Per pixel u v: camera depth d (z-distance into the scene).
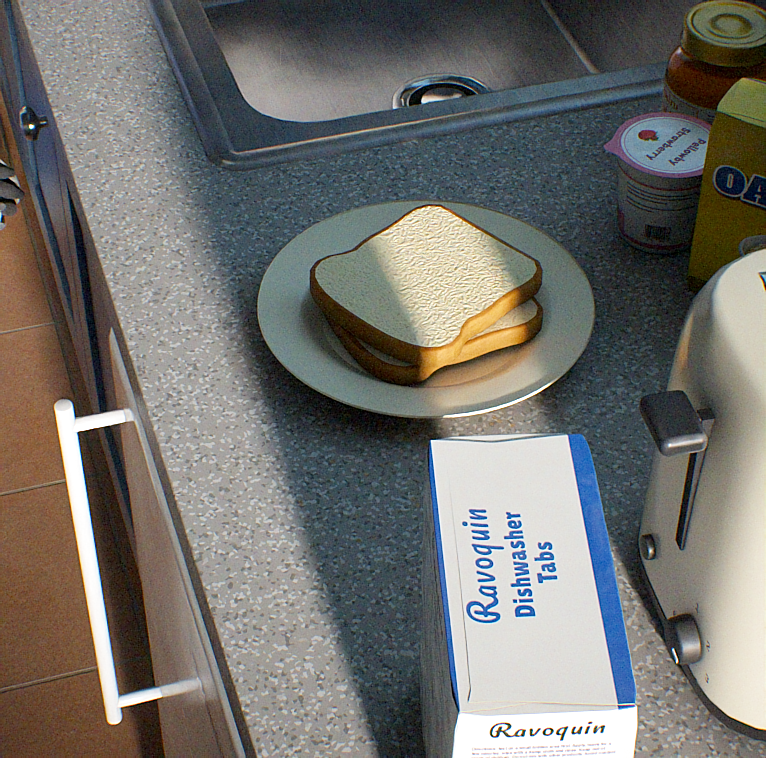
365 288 1.067
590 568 0.724
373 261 1.085
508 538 0.736
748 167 1.038
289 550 0.963
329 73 1.599
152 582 1.262
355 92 1.577
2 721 1.987
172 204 1.182
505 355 1.068
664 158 1.107
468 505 0.750
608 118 1.255
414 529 0.974
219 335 1.088
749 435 0.781
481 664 0.689
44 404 2.355
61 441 1.196
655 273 1.132
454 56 1.619
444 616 0.707
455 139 1.236
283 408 1.042
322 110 1.557
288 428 1.030
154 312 1.104
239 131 1.238
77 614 2.098
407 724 0.880
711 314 0.820
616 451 1.018
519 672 0.686
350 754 0.868
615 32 1.553
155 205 1.182
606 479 1.002
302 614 0.931
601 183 1.200
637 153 1.111
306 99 1.569
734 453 0.793
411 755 0.867
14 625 2.086
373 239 1.101
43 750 1.959
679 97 1.165
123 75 1.292
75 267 1.914
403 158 1.220
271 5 1.681
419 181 1.201
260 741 0.873
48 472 2.265
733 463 0.795
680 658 0.863
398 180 1.202
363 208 1.152
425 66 1.607
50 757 1.953
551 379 1.036
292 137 1.233
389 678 0.901
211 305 1.109
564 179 1.203
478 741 0.682
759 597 0.806
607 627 0.702
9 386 2.380
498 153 1.225
